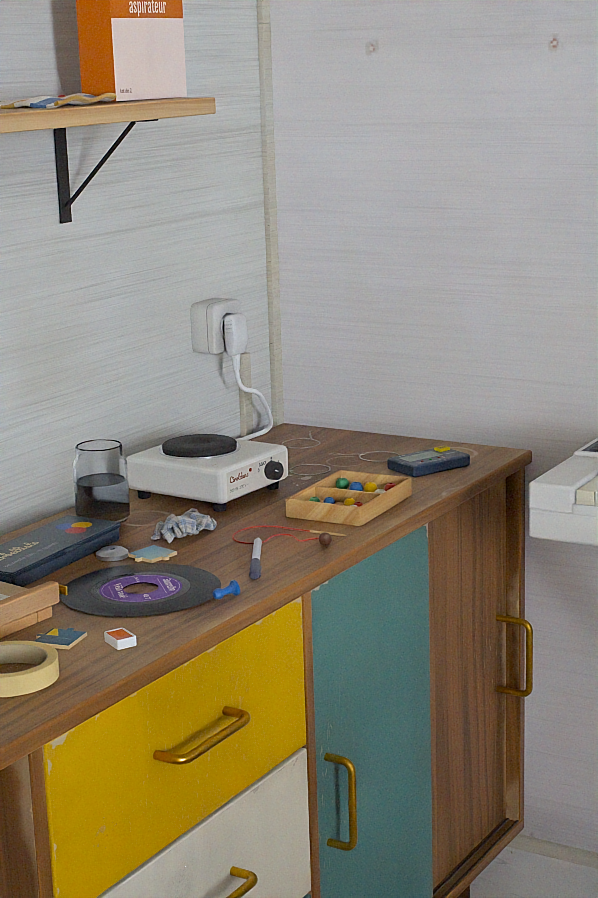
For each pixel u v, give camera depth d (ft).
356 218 7.770
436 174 7.496
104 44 6.147
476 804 7.578
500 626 7.611
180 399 7.499
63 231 6.659
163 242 7.261
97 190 6.822
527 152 7.237
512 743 7.801
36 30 6.394
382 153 7.618
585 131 7.074
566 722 7.792
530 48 7.120
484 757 7.604
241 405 7.926
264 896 5.814
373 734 6.473
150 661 5.041
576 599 7.614
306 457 7.468
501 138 7.287
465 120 7.359
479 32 7.227
